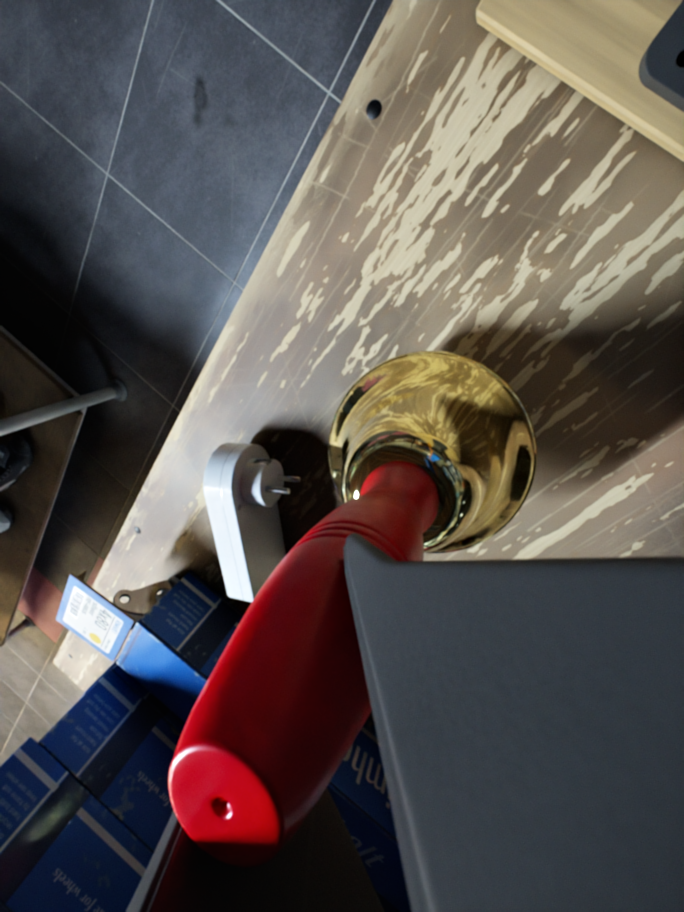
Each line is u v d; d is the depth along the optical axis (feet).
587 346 0.767
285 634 0.172
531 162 0.700
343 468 0.551
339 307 0.909
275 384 1.038
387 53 0.717
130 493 5.489
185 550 1.403
